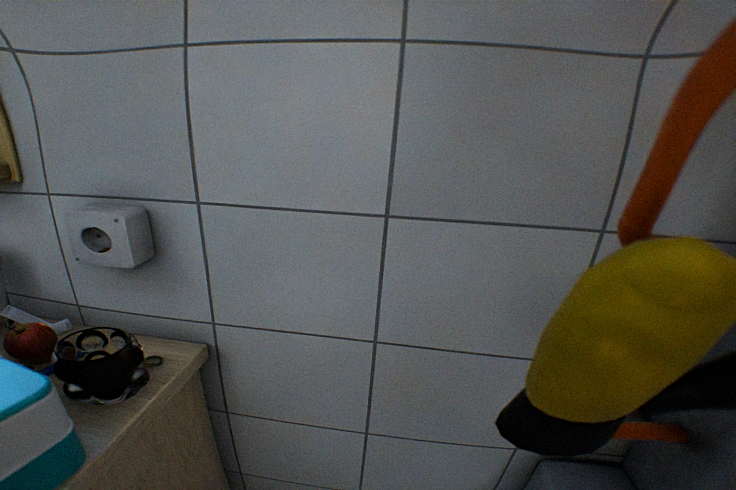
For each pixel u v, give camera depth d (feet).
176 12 1.223
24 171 1.591
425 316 1.572
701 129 0.688
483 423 1.768
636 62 1.079
